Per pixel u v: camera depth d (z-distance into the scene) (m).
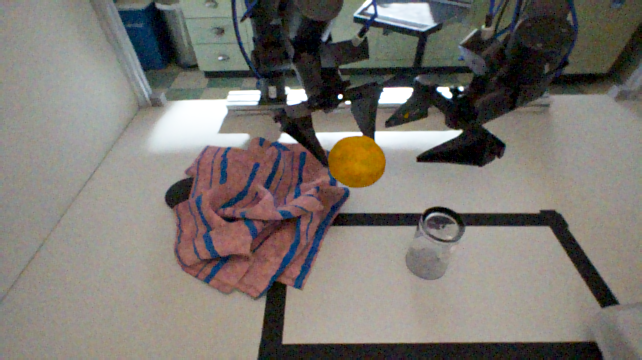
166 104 0.804
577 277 0.451
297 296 0.441
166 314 0.428
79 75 0.596
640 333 0.326
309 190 0.504
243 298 0.441
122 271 0.475
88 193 0.590
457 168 0.614
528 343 0.392
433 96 0.470
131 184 0.604
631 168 0.603
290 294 0.443
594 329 0.378
